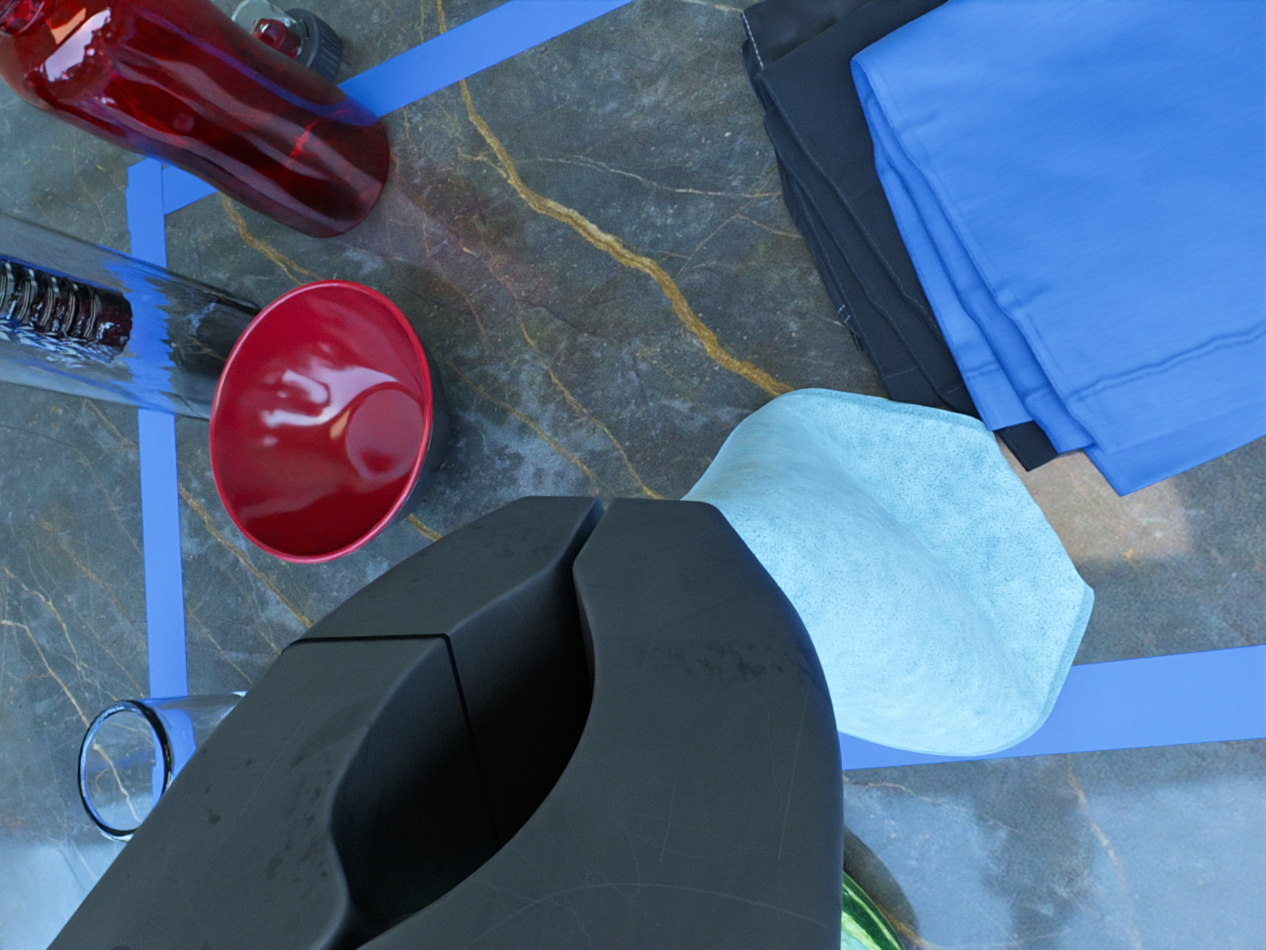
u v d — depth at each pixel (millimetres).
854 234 358
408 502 391
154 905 77
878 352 353
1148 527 320
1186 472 317
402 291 469
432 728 105
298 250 503
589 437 416
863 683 243
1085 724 322
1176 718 311
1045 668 324
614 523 131
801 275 382
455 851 113
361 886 89
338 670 100
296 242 504
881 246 350
